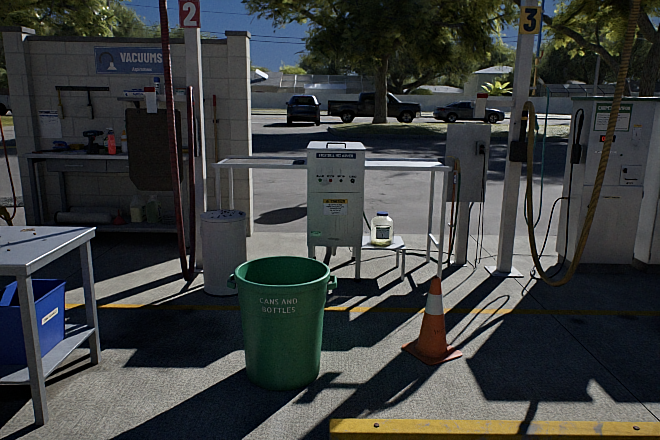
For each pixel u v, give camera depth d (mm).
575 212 4354
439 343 2919
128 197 5428
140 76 5147
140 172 4158
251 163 4102
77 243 2515
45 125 5249
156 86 5032
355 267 4100
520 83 4023
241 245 3775
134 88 5173
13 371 2313
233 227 3690
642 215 4470
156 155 4130
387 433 2110
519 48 3990
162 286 3968
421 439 2106
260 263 2807
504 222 4281
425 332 2932
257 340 2520
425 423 2174
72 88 5109
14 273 2098
